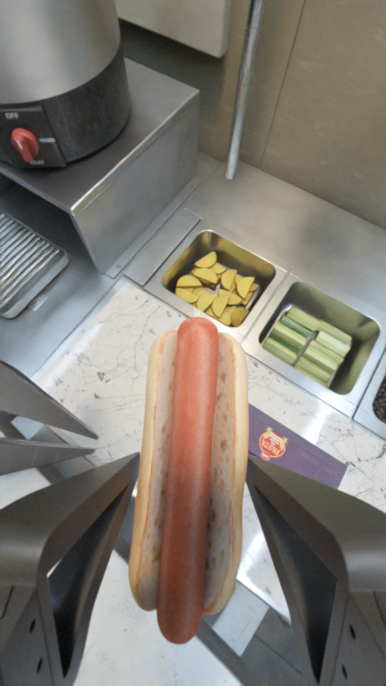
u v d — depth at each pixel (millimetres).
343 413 375
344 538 61
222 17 369
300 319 460
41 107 295
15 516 68
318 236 477
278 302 430
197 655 279
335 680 62
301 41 360
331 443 363
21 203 524
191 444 110
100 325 417
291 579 86
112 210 402
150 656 278
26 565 58
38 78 277
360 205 479
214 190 510
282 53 380
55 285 465
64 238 497
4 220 480
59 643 76
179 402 112
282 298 433
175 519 108
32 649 57
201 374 110
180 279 487
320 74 375
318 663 73
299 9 339
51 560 63
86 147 353
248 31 336
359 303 430
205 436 112
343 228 483
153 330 415
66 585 85
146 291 439
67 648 75
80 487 88
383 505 339
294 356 437
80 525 76
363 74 351
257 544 325
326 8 326
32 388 104
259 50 392
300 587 84
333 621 62
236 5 369
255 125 475
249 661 963
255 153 514
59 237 498
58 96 296
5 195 530
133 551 111
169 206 519
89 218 372
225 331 414
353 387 387
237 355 113
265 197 505
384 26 312
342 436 366
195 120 449
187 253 477
